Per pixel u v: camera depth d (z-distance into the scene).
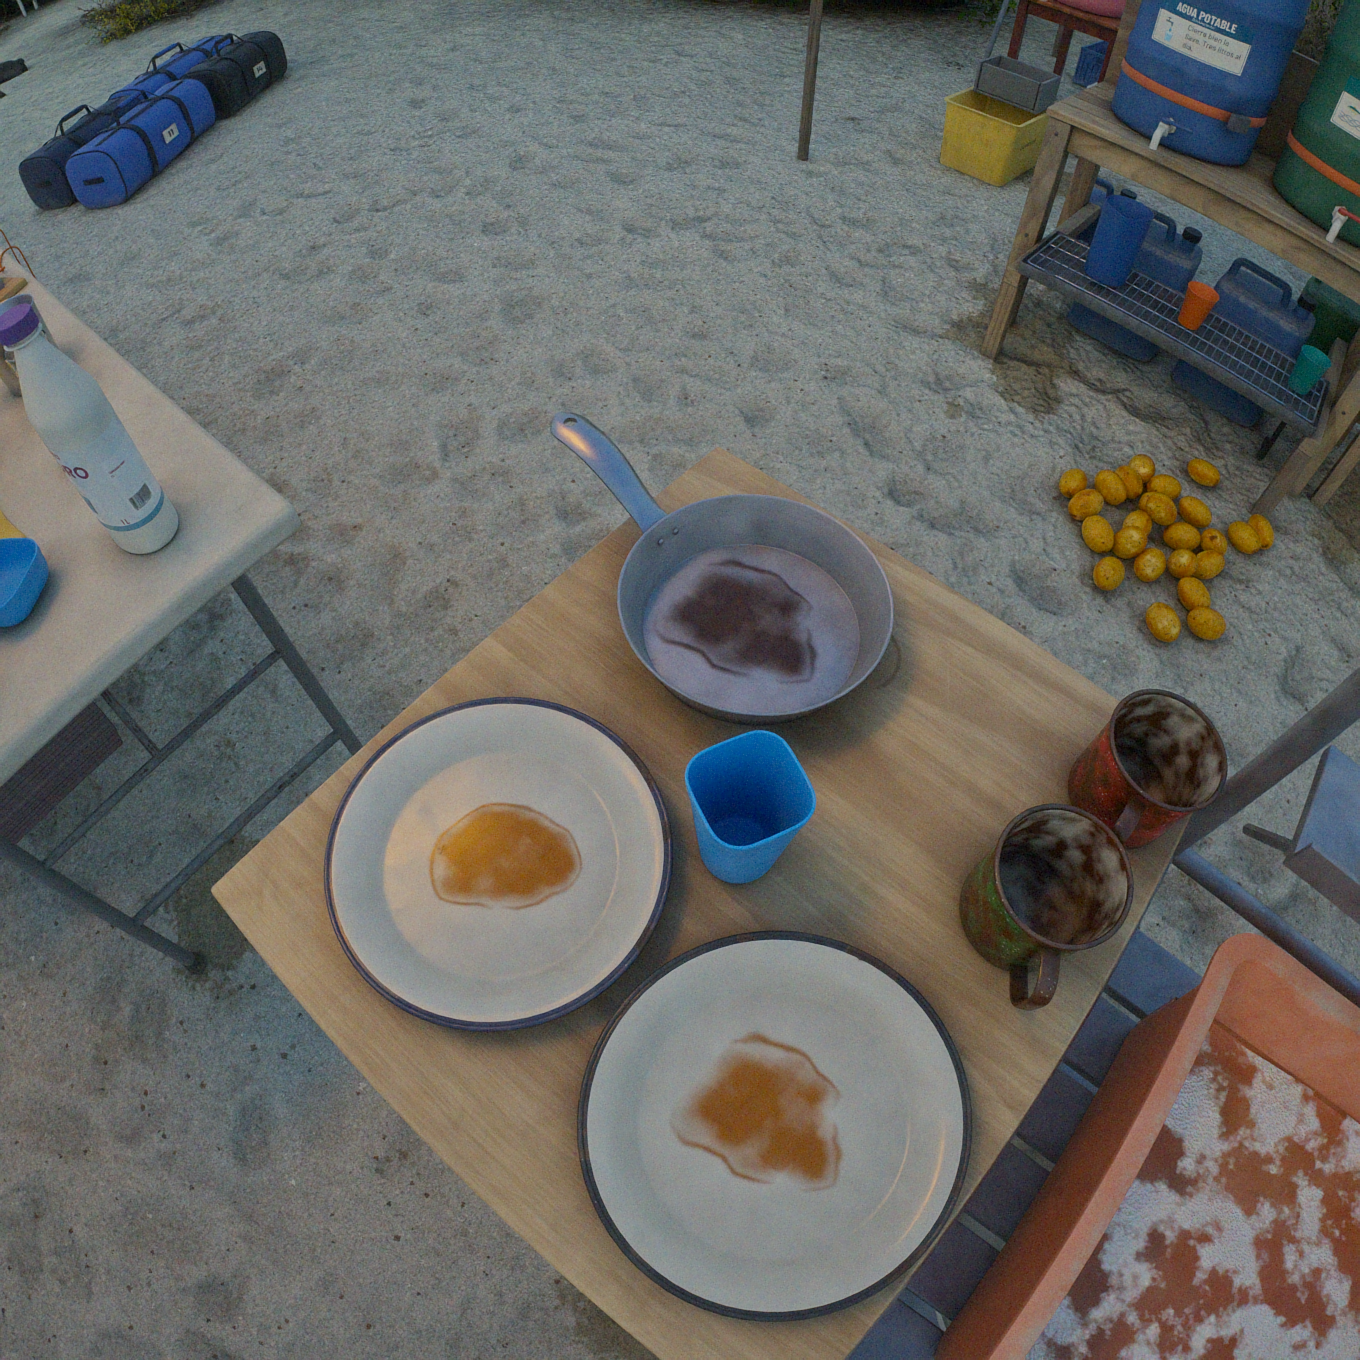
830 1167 0.434
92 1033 1.195
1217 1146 0.510
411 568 1.691
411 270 2.306
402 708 1.520
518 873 0.527
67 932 1.285
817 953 0.485
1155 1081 0.456
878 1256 0.396
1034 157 2.701
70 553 0.767
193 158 2.996
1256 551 1.681
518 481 1.813
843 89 3.131
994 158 2.549
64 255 2.610
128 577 0.746
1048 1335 0.454
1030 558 1.696
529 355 2.053
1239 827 1.371
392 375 2.030
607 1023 0.464
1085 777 0.526
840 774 0.566
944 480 1.812
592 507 1.768
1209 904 1.298
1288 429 1.971
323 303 2.235
